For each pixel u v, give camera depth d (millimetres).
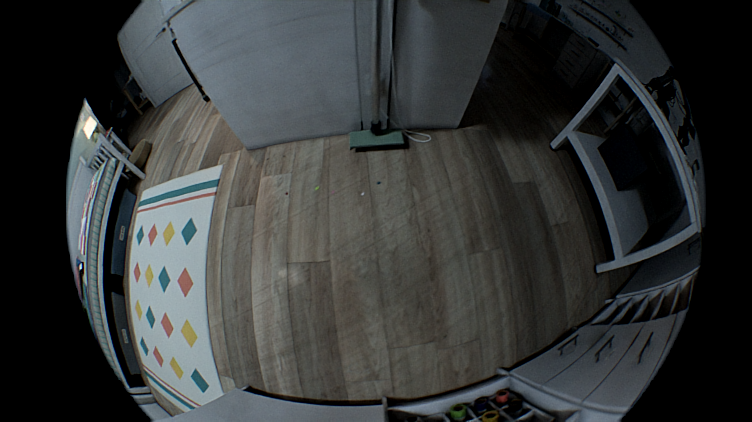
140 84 821
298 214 808
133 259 591
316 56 559
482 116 1099
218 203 810
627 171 575
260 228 774
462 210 841
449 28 500
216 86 527
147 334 414
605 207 656
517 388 403
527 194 890
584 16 838
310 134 939
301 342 605
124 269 539
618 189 665
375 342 625
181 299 587
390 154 942
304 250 750
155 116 1220
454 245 780
